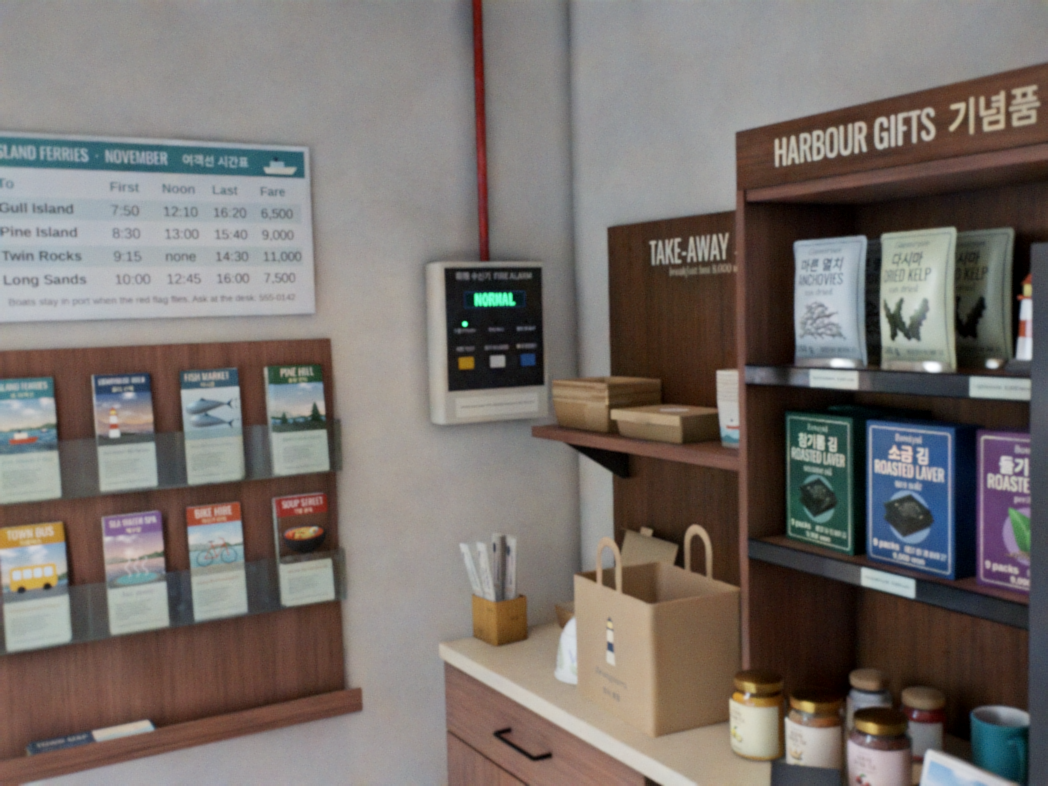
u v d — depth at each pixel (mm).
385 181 2336
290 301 2231
